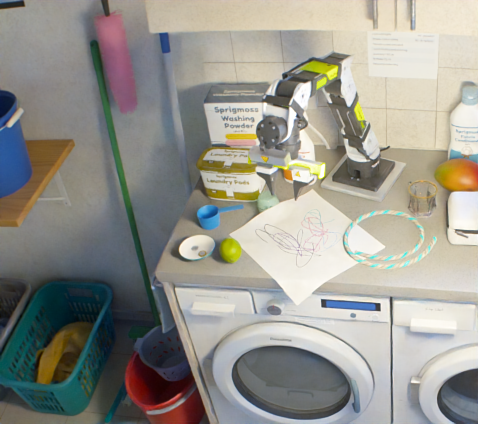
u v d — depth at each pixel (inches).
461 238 72.96
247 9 61.68
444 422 86.34
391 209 78.23
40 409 102.57
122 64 77.28
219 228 76.64
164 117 86.28
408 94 80.54
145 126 87.54
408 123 83.54
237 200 79.64
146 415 96.35
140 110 85.71
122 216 99.77
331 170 83.31
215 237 75.66
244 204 79.34
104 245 104.61
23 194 81.78
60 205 99.18
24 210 79.90
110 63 76.91
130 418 103.24
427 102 81.08
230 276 71.65
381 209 78.25
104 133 88.81
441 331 74.66
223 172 76.20
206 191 79.75
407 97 80.86
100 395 106.10
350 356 79.48
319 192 80.49
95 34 77.70
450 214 72.62
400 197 79.64
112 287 111.66
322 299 74.41
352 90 68.98
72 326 107.17
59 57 80.31
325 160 84.71
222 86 79.75
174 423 97.27
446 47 75.45
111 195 96.91
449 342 77.87
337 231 75.85
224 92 78.76
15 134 78.19
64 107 86.01
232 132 80.61
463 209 72.64
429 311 74.08
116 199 97.40
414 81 79.16
